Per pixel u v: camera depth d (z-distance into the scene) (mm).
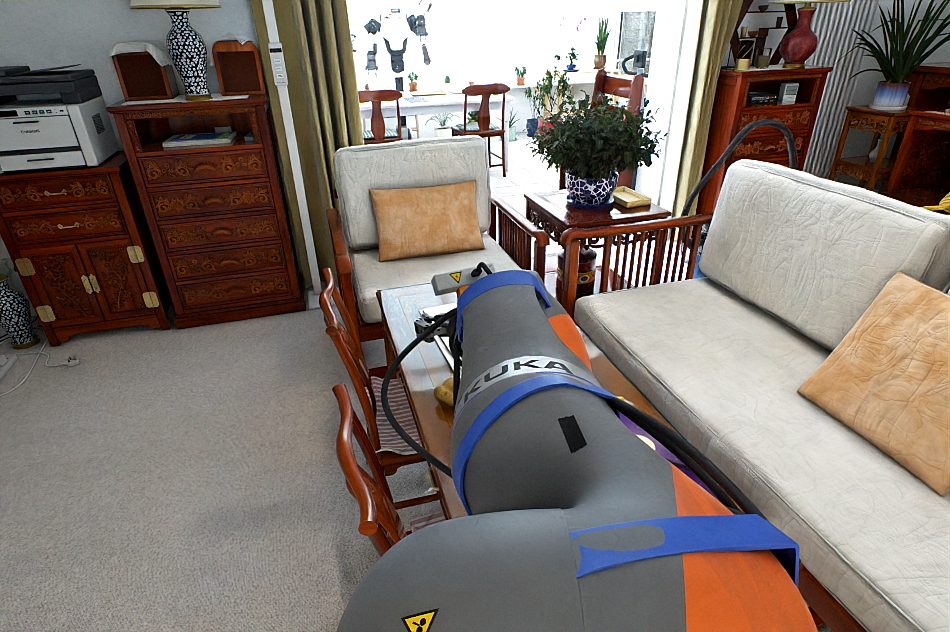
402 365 1550
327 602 1514
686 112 3462
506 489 365
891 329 1426
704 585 226
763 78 3237
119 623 1473
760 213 1968
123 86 2478
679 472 318
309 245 3030
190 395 2371
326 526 1742
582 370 447
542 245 2289
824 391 1518
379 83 6934
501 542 242
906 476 1297
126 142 2450
